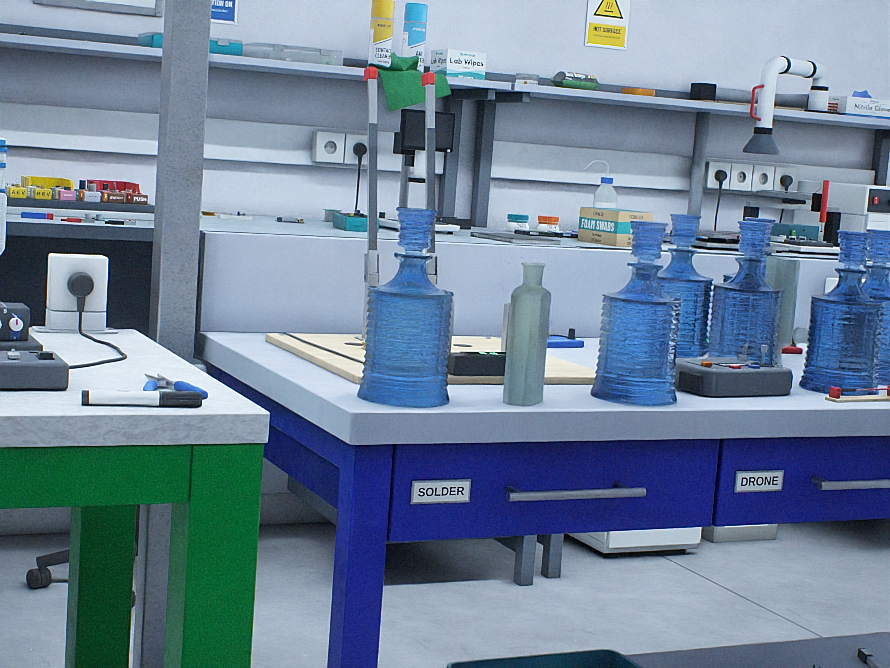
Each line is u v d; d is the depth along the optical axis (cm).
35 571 353.9
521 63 443.9
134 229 326.3
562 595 381.4
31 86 386.1
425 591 376.1
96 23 390.7
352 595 181.2
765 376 210.3
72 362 195.9
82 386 178.3
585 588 389.2
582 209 402.3
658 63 463.6
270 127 410.3
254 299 238.8
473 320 255.8
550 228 428.4
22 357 175.5
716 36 471.0
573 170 451.9
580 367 218.2
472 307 255.4
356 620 181.9
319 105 419.4
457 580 387.9
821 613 382.3
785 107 453.6
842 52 492.3
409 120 384.9
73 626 229.3
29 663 305.8
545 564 396.8
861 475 212.1
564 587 388.7
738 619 371.9
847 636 299.5
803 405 205.2
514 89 411.0
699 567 418.1
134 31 395.1
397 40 426.4
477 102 439.7
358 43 421.6
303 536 420.1
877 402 213.1
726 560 427.8
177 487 167.5
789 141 488.5
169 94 223.9
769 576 414.0
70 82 390.1
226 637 172.3
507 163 442.2
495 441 183.0
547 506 191.0
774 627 367.4
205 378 190.9
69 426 160.8
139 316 402.6
